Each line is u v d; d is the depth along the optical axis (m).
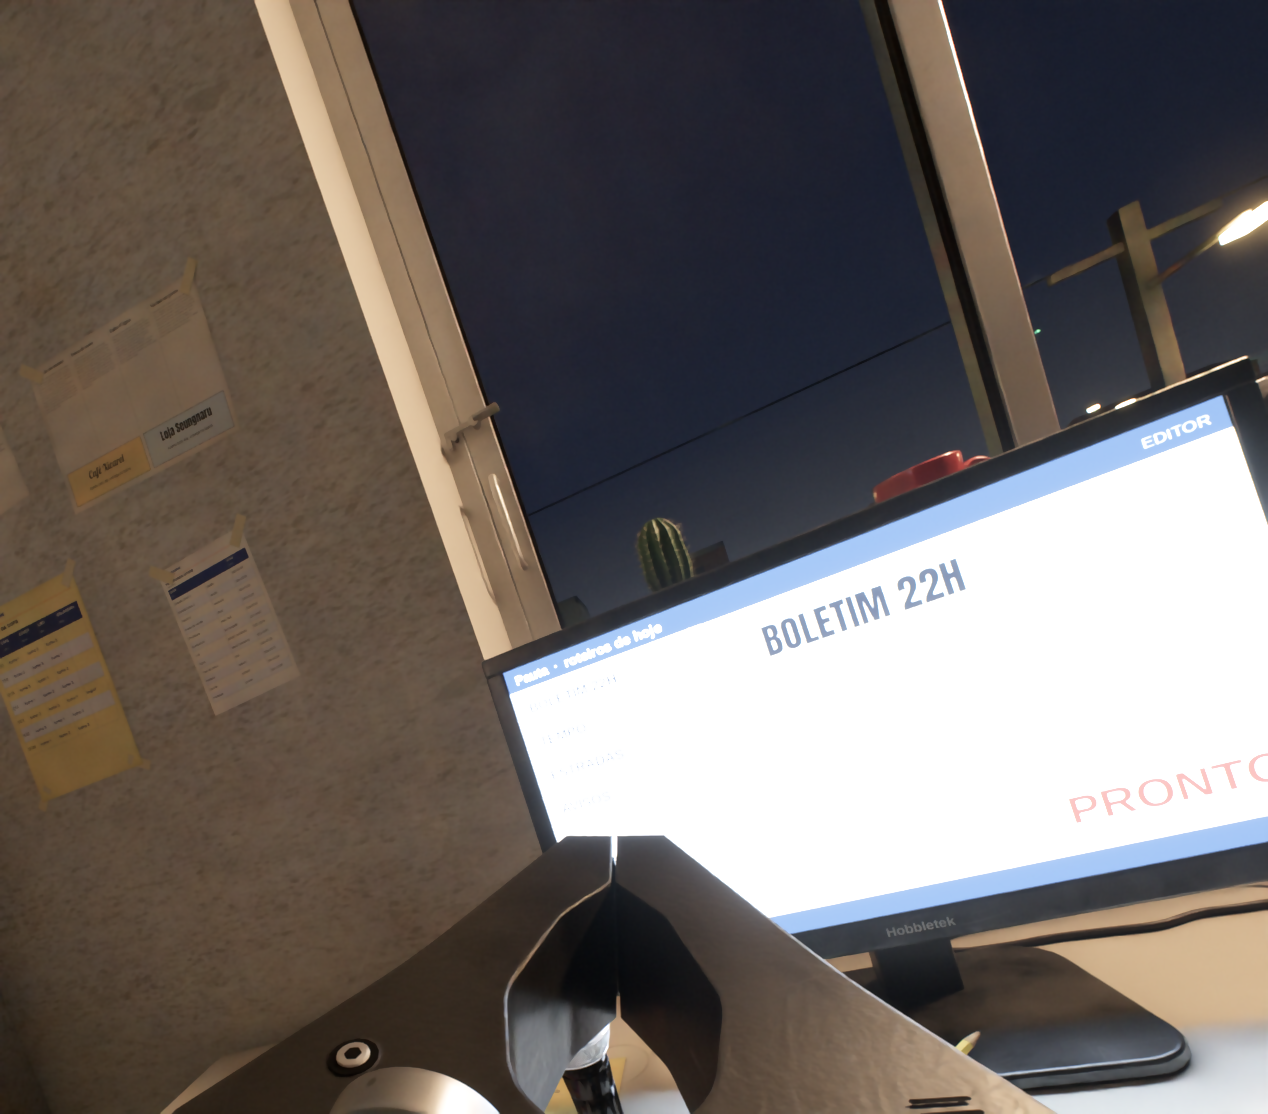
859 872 0.475
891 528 0.448
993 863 0.446
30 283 0.871
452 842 0.836
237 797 0.914
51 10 0.801
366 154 0.936
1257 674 0.391
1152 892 0.417
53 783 0.999
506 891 0.103
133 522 0.887
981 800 0.445
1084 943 0.527
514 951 0.085
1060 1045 0.419
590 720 0.532
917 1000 0.511
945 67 0.752
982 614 0.435
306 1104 0.063
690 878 0.100
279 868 0.914
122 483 0.881
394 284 0.954
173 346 0.828
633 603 0.511
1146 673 0.409
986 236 0.767
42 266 0.862
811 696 0.475
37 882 1.043
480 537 0.980
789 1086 0.059
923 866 0.461
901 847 0.464
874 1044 0.063
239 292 0.794
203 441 0.838
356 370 0.771
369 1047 0.069
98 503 0.897
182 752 0.927
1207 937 0.485
